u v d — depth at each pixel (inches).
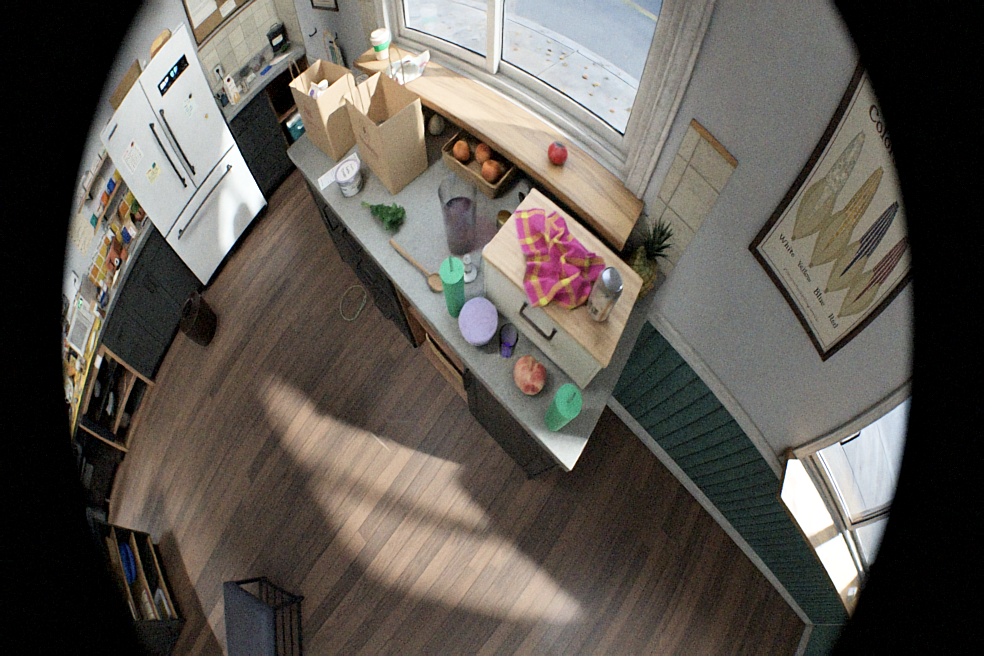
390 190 45.46
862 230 10.93
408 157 43.18
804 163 15.13
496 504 63.84
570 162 36.27
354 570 56.84
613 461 67.03
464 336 35.15
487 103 40.33
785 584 43.70
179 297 69.55
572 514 63.00
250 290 81.03
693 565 56.44
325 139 45.79
